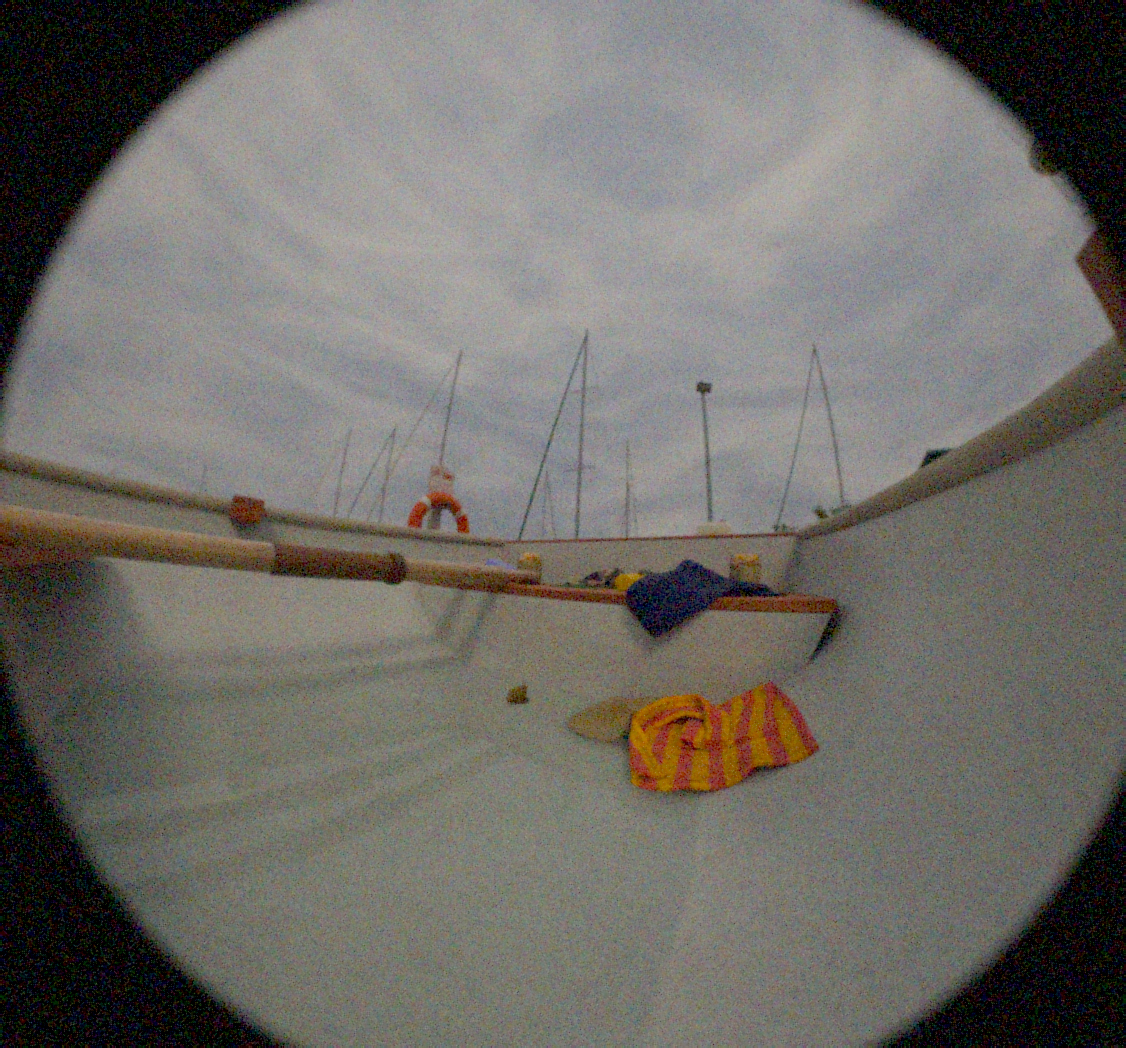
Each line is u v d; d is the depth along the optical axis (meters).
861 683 0.266
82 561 0.269
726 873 0.156
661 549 0.900
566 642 0.619
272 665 0.461
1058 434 0.093
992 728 0.104
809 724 0.282
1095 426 0.068
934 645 0.195
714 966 0.091
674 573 0.554
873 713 0.216
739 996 0.069
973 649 0.150
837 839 0.138
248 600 0.531
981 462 0.161
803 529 0.681
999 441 0.139
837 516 0.493
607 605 0.588
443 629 0.812
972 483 0.180
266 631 0.518
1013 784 0.072
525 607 0.682
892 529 0.321
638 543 0.938
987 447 0.151
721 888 0.144
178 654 0.343
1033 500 0.119
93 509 0.298
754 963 0.084
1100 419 0.065
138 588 0.349
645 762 0.315
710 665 0.480
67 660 0.184
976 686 0.132
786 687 0.401
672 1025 0.065
